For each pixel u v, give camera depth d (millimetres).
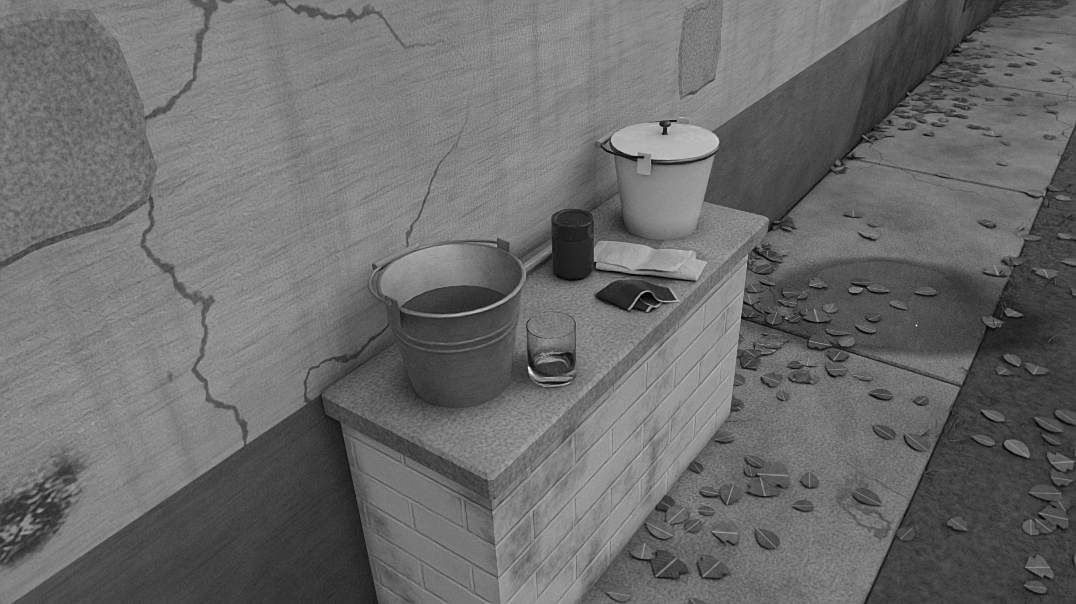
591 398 1324
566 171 1744
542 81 1580
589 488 1497
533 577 1410
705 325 1756
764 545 1720
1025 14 5741
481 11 1380
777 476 1895
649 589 1640
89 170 913
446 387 1244
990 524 1748
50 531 1002
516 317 1241
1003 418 2037
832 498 1834
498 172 1548
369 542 1527
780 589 1627
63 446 985
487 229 1572
